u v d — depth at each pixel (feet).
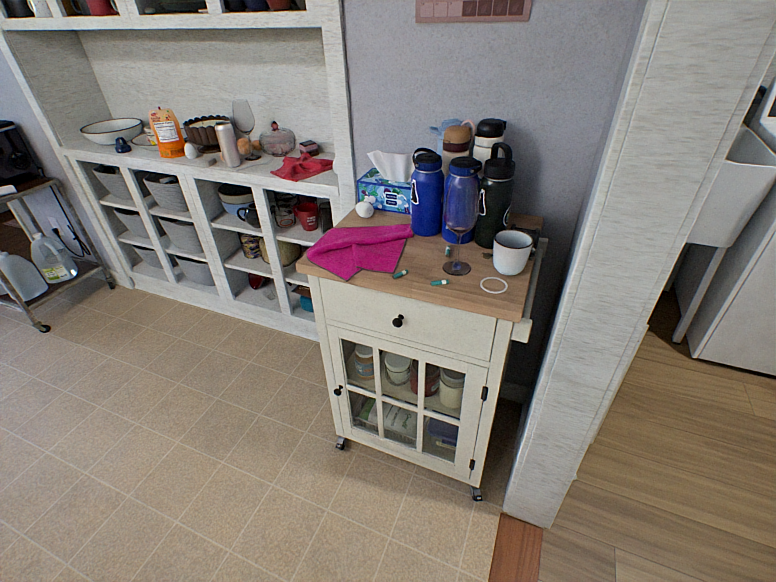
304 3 3.857
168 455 5.143
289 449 5.144
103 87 6.728
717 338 5.684
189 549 4.262
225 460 5.057
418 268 3.328
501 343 3.143
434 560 4.092
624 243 2.300
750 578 3.875
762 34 1.628
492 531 4.287
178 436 5.359
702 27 1.684
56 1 4.887
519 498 4.149
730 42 1.677
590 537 4.207
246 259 6.680
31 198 7.767
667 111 1.886
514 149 3.762
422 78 3.732
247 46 5.297
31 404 5.883
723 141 1.880
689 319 6.043
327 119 5.431
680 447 4.965
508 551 4.120
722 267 5.674
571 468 3.594
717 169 1.949
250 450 5.154
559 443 3.448
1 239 10.047
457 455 4.243
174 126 5.622
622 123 1.996
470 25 3.350
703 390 5.626
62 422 5.610
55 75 6.144
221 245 6.575
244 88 5.671
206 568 4.115
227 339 6.826
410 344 3.569
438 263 3.376
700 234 5.291
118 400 5.879
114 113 6.969
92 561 4.208
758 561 3.984
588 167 3.600
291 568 4.085
